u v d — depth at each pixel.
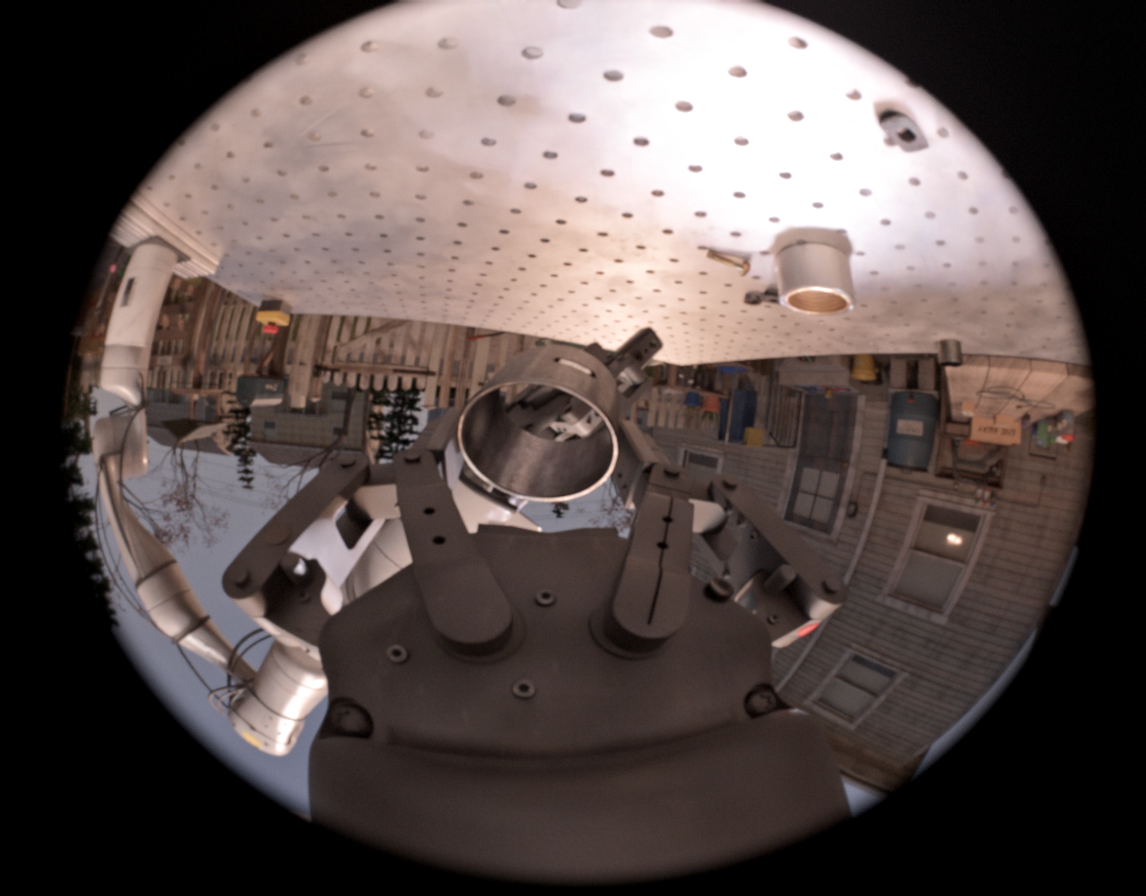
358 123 0.096
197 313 1.171
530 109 0.118
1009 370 0.239
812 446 3.680
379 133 0.117
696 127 0.121
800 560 0.062
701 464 6.238
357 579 0.152
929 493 2.017
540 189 0.226
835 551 3.045
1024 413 0.361
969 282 0.129
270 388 1.492
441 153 0.161
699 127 0.120
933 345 0.325
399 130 0.120
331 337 1.869
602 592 0.054
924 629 1.472
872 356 2.392
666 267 0.374
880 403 2.729
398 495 0.062
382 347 2.051
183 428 1.091
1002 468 1.116
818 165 0.116
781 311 0.438
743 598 0.065
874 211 0.134
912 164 0.057
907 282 0.208
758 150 0.127
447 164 0.178
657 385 2.777
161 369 1.069
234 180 0.086
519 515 0.243
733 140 0.128
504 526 0.068
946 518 1.952
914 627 1.612
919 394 1.913
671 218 0.255
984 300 0.132
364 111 0.085
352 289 0.491
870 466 2.822
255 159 0.078
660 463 0.100
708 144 0.136
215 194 0.086
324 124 0.081
